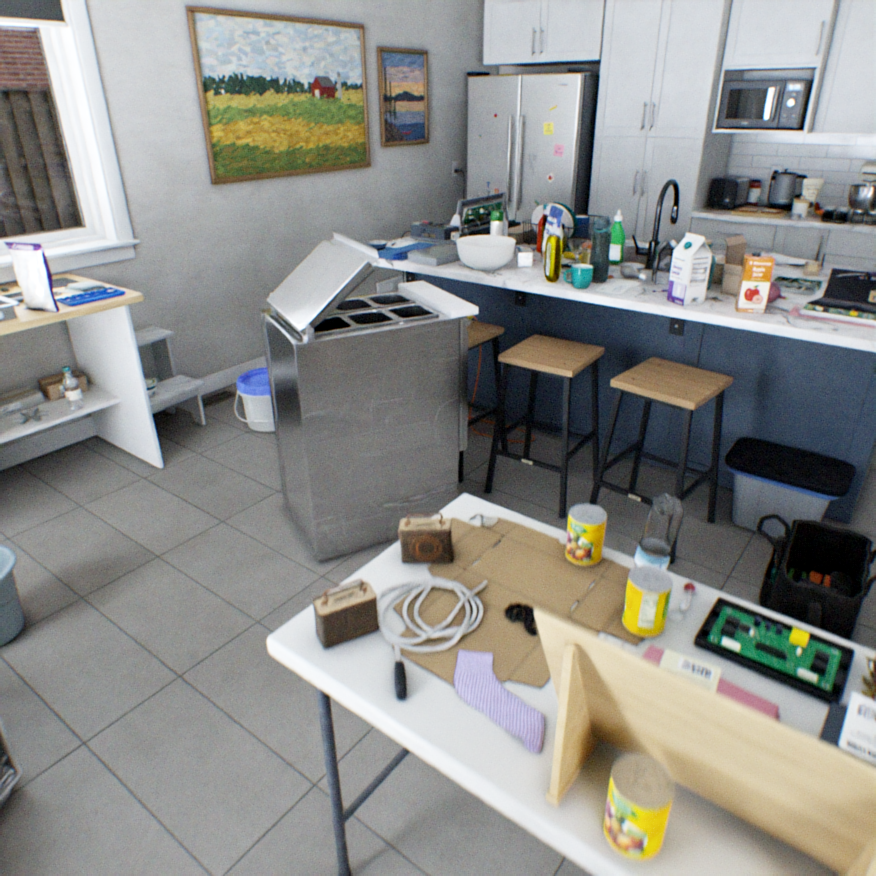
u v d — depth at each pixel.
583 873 1.536
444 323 2.416
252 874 1.540
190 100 3.532
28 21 2.878
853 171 4.336
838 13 3.843
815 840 0.787
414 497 2.670
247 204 3.981
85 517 2.879
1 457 3.243
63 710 1.962
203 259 3.845
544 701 1.064
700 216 4.406
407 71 4.721
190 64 3.481
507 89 4.716
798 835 0.806
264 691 2.020
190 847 1.597
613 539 2.701
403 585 1.315
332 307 2.206
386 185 4.873
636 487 3.059
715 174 4.648
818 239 4.080
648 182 4.574
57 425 3.430
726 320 2.311
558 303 3.244
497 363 3.147
